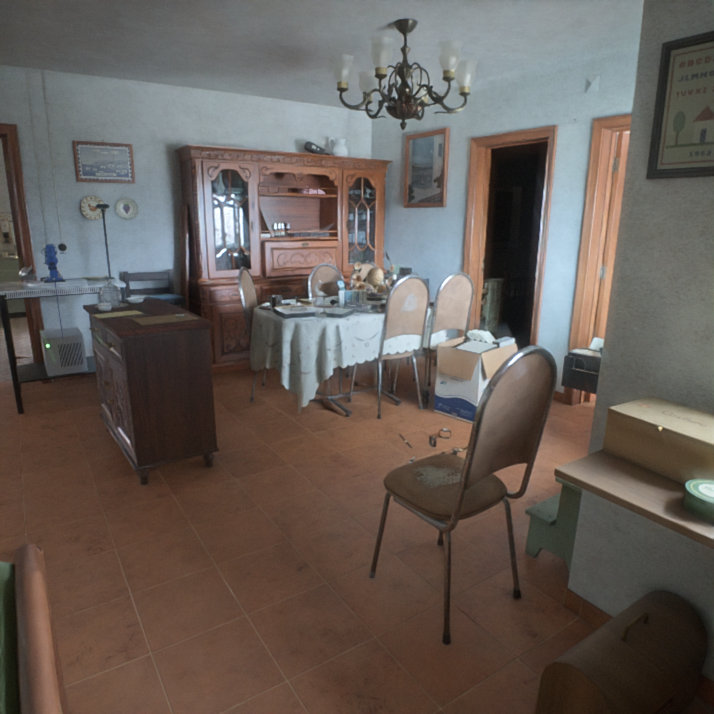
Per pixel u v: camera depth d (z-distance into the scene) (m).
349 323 3.367
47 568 2.064
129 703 1.482
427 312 3.667
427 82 3.363
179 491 2.686
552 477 2.867
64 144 4.114
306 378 3.366
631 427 1.313
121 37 3.248
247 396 4.153
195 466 2.963
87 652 1.659
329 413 3.804
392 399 3.997
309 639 1.735
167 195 4.640
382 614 1.852
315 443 3.289
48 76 3.947
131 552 2.181
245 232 5.030
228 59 3.736
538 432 1.730
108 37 3.243
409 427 3.557
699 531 1.022
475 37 3.242
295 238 5.003
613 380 1.617
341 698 1.514
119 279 4.579
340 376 4.114
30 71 3.876
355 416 3.750
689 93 1.308
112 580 2.005
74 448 3.172
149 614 1.833
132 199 4.466
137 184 4.483
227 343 4.744
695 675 1.443
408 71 3.048
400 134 5.238
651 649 1.332
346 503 2.592
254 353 3.581
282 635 1.751
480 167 4.482
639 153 1.449
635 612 1.452
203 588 1.974
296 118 5.134
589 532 1.766
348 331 3.384
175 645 1.699
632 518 1.624
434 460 2.025
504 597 1.938
